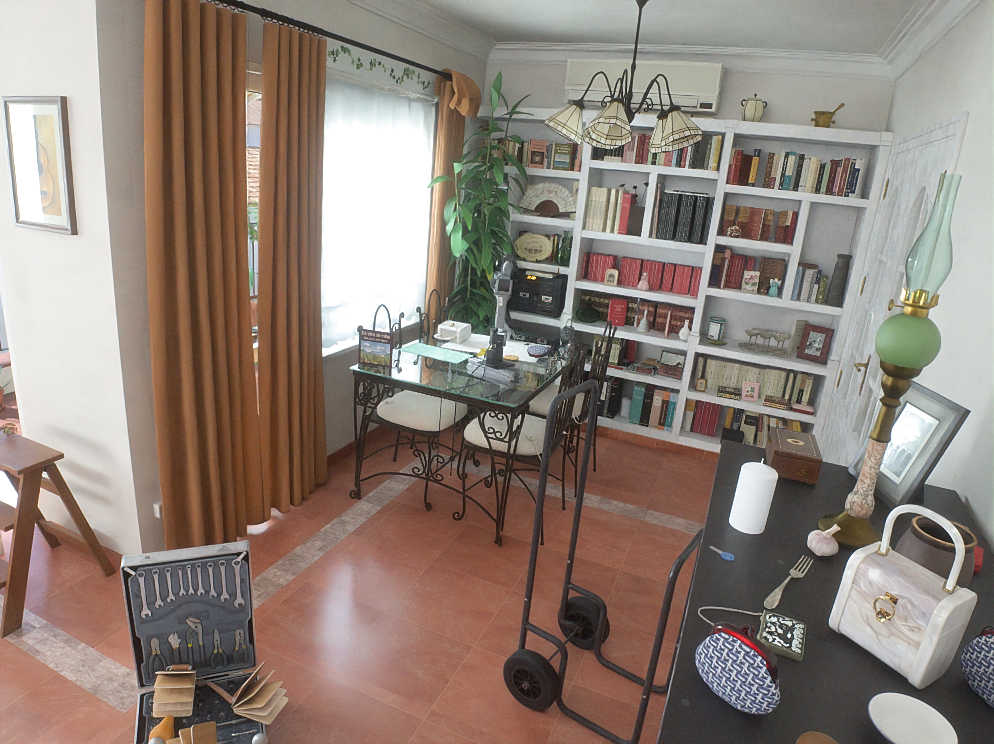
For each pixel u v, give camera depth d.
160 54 2.026
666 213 4.026
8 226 2.395
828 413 3.735
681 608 2.736
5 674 2.040
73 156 2.142
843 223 3.913
